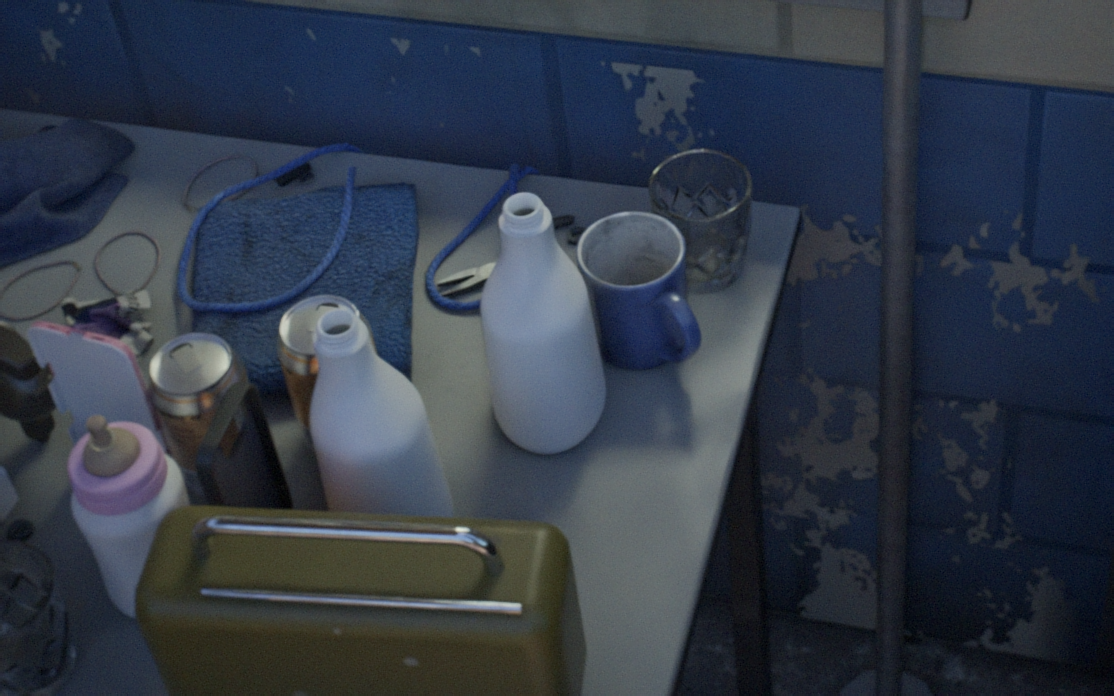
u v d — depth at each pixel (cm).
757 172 170.8
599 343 146.7
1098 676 207.0
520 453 142.3
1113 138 158.2
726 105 166.4
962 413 185.8
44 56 183.0
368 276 153.7
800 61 161.2
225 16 174.0
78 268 159.7
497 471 141.3
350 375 127.3
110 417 138.9
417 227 159.6
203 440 126.2
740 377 146.1
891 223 154.8
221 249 157.3
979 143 162.3
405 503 130.5
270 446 135.0
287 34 173.6
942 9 149.7
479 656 115.7
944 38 155.5
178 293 155.2
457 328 151.8
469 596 115.3
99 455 124.8
